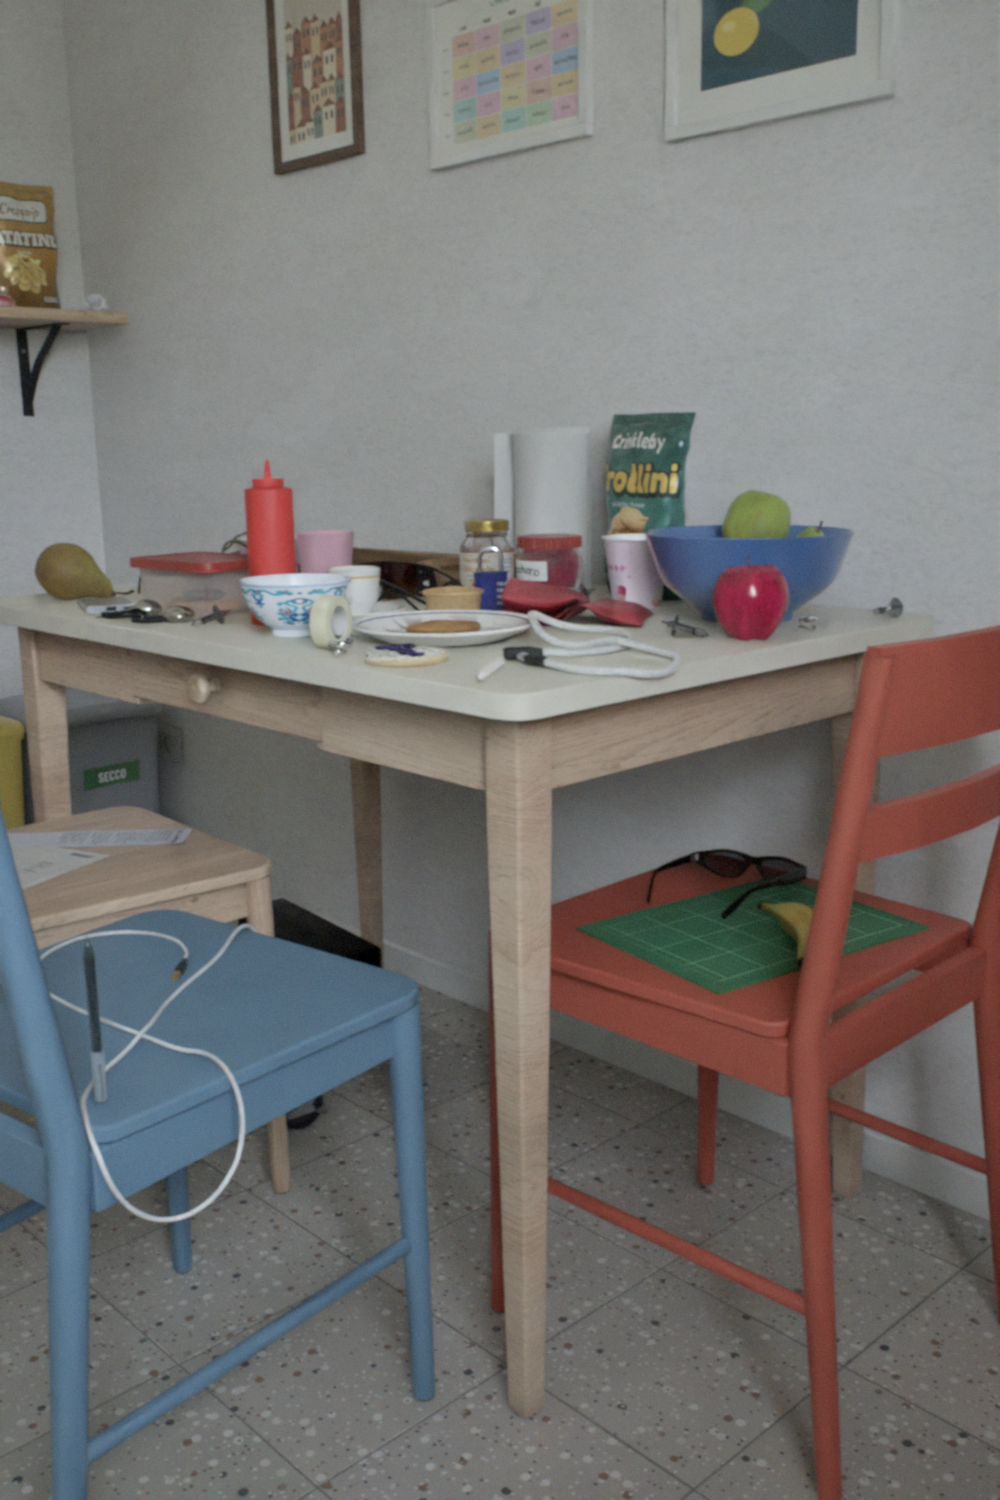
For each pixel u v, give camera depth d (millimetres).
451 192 2129
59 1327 1058
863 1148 1848
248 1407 1415
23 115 2845
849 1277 1617
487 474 2174
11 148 2838
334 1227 1736
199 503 2793
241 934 1474
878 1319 1540
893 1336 1510
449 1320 1549
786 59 1671
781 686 1522
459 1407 1410
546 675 1259
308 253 2408
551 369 2039
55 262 2828
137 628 1620
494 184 2061
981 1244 1678
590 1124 1986
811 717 1572
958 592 1629
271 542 1602
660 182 1842
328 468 2466
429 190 2164
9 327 2860
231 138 2515
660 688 1289
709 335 1826
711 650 1389
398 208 2222
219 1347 1509
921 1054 1770
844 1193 1782
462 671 1287
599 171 1914
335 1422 1391
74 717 2771
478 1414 1399
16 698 2923
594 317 1963
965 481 1600
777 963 1363
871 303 1649
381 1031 1309
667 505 1780
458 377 2185
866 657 1104
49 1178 1046
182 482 2827
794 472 1765
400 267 2242
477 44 2031
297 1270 1647
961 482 1604
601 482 2004
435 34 2084
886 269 1628
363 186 2275
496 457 1955
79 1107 1047
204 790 2964
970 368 1573
